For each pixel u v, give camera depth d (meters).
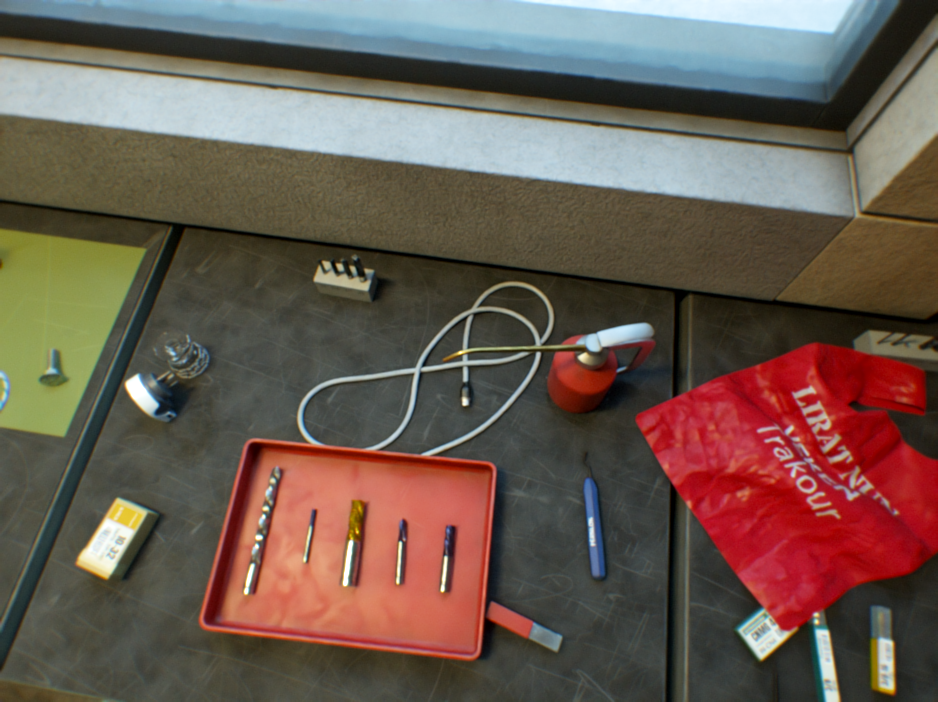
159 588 0.702
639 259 0.786
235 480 0.752
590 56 0.688
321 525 0.725
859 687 0.658
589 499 0.726
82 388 0.801
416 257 0.882
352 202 0.769
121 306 0.850
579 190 0.678
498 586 0.701
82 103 0.718
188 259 0.882
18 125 0.729
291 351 0.822
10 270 0.875
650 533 0.724
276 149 0.695
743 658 0.670
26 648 0.677
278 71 0.736
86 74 0.737
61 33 0.739
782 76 0.675
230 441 0.772
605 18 0.771
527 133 0.696
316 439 0.772
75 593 0.700
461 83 0.713
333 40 0.701
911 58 0.584
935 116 0.538
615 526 0.727
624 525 0.728
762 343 0.824
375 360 0.816
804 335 0.829
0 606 0.694
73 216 0.914
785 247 0.715
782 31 0.760
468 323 0.831
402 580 0.695
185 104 0.716
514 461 0.760
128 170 0.781
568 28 0.764
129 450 0.768
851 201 0.656
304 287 0.862
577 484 0.748
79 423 0.782
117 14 0.720
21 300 0.855
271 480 0.736
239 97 0.720
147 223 0.908
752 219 0.678
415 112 0.710
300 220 0.827
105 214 0.915
